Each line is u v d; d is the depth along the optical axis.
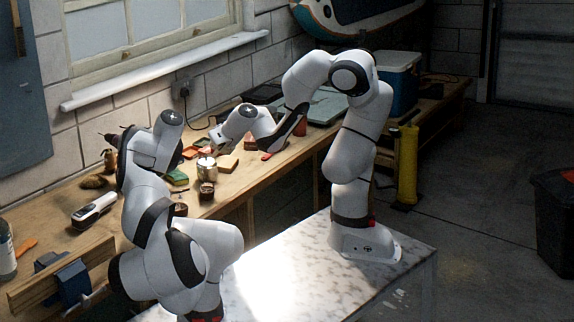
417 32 4.394
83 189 2.068
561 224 2.238
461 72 4.409
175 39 2.633
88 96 2.134
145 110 2.402
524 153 3.408
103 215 1.850
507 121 3.898
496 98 4.230
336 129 2.279
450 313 2.209
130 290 0.997
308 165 2.239
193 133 2.468
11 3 1.829
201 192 1.844
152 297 0.991
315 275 1.557
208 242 1.241
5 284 1.543
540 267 2.394
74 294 1.357
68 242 1.713
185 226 1.281
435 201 3.024
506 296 2.256
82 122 2.175
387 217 2.939
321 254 1.647
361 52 1.500
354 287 1.485
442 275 2.434
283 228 2.133
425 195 3.098
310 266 1.599
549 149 3.413
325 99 2.552
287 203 2.176
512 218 2.770
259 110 1.728
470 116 4.075
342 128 1.554
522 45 4.005
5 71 1.889
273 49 3.020
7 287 1.528
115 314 1.582
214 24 2.817
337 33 2.960
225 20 2.874
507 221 2.752
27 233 1.805
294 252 1.676
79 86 2.247
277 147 1.694
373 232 1.585
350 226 1.602
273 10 2.976
